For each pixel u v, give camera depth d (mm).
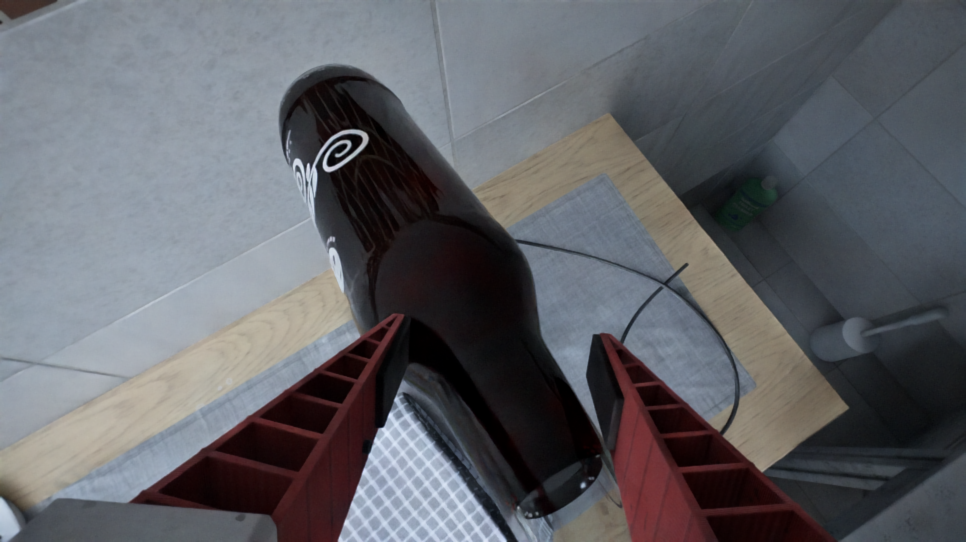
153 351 514
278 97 331
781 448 513
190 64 279
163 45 263
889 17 957
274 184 401
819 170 1268
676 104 741
